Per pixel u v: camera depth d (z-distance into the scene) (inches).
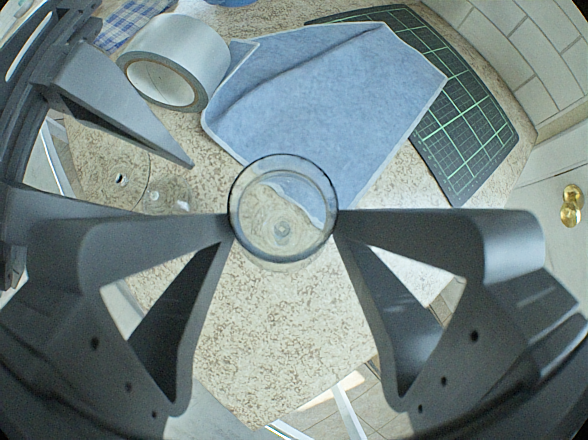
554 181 10.95
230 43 9.21
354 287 3.09
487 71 10.72
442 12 10.72
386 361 2.13
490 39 9.13
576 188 8.64
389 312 2.36
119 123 2.88
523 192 15.04
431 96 9.77
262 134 9.31
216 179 9.14
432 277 8.94
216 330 8.46
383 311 2.37
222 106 9.44
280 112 9.37
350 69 9.48
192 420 10.37
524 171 13.33
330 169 9.22
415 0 11.37
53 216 2.24
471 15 8.89
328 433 39.85
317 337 8.55
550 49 5.08
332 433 39.86
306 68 9.22
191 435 10.17
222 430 10.36
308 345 8.50
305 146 9.31
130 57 5.67
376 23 10.34
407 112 9.56
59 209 2.31
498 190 9.57
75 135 9.24
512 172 9.77
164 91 8.78
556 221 12.15
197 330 2.49
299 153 9.27
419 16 10.86
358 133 9.47
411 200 9.30
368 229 2.59
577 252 10.17
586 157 6.41
